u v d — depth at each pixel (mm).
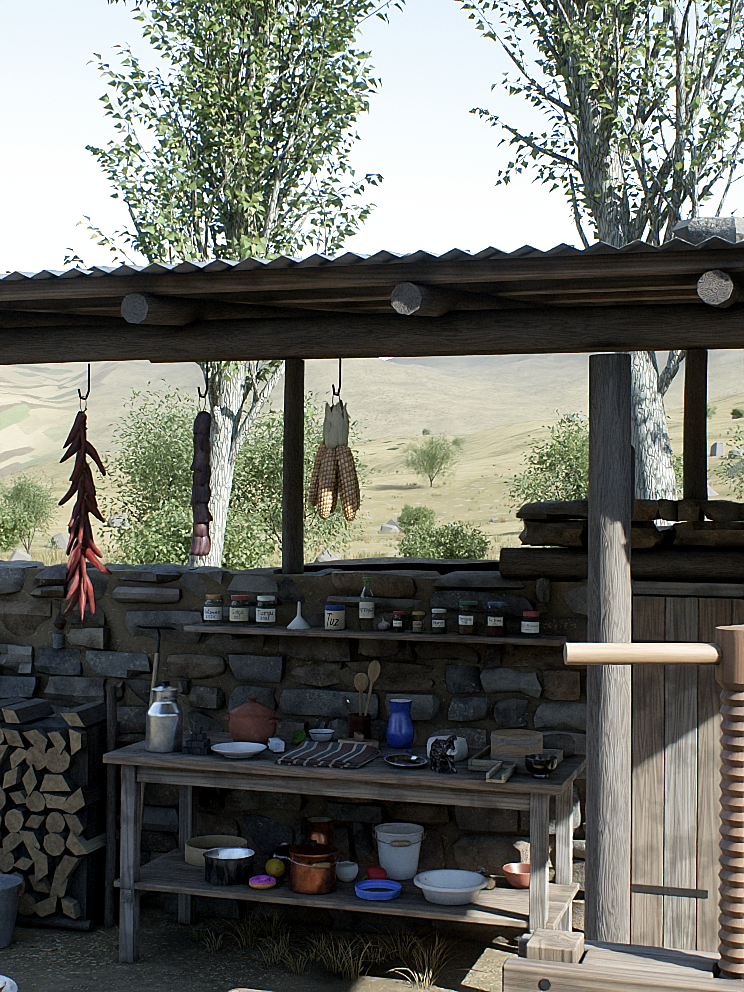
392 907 5169
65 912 5833
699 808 5469
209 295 4018
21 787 5958
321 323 3347
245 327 3404
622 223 8596
